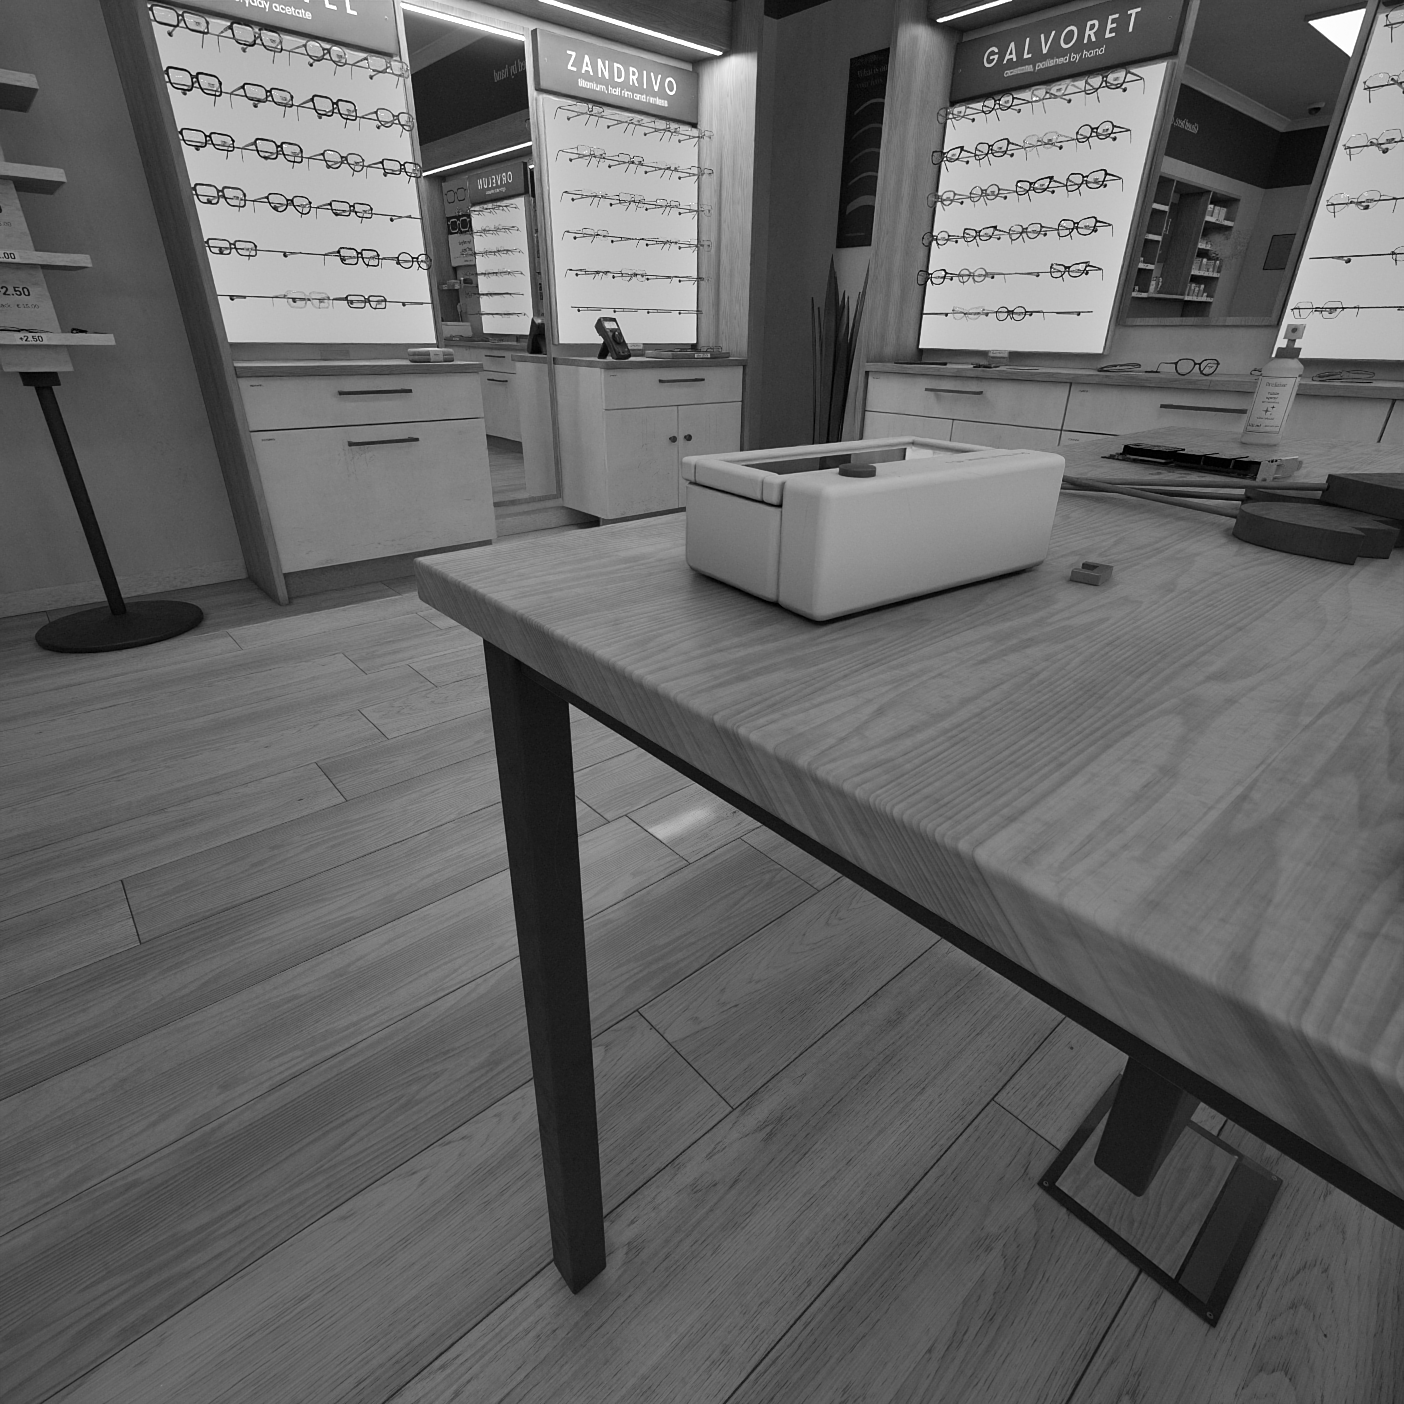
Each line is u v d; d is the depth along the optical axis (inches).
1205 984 6.92
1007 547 17.28
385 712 75.76
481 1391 27.93
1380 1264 32.26
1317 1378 28.76
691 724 11.78
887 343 130.66
